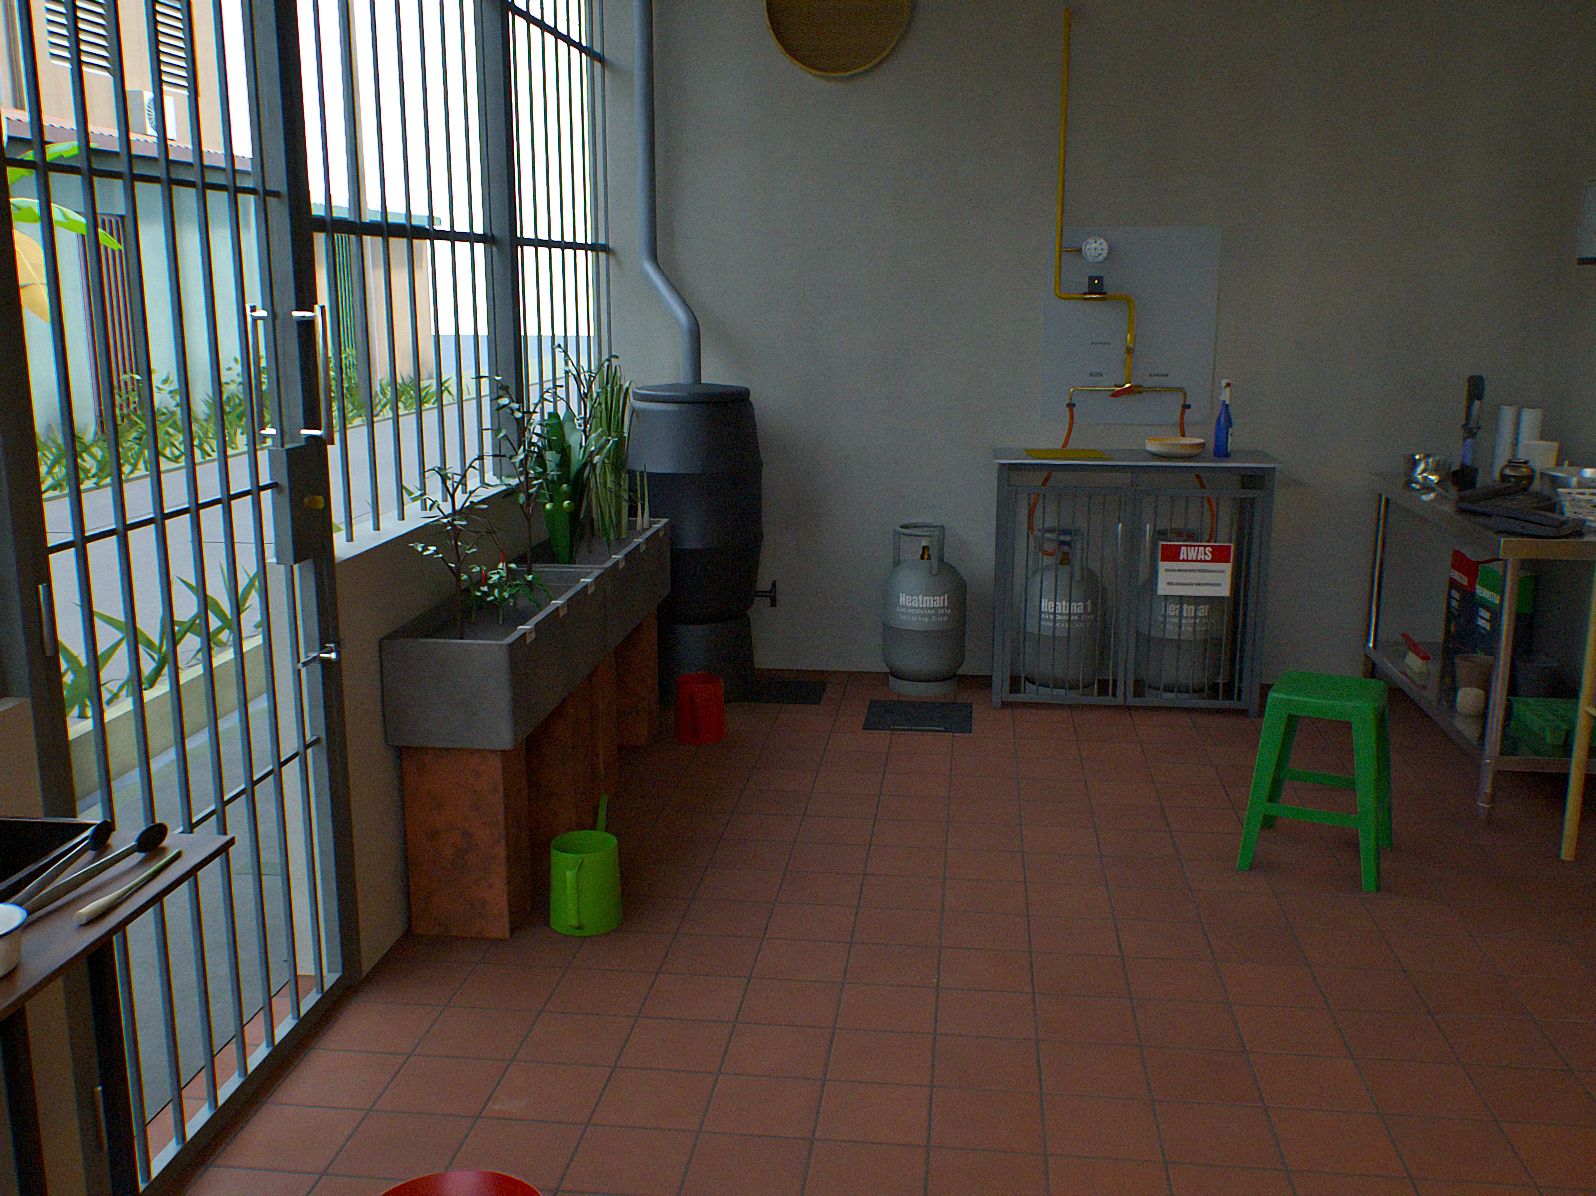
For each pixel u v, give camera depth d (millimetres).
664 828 4099
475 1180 2076
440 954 3334
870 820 4162
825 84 5299
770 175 5387
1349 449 5363
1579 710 3807
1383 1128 2657
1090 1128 2655
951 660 5379
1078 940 3410
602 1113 2700
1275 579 5492
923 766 4624
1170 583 5075
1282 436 5380
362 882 3204
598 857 3404
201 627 2540
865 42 5250
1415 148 5126
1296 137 5161
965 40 5215
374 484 3393
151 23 2332
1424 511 4620
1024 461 5015
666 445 5076
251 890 3670
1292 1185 2489
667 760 4677
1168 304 5321
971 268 5378
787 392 5548
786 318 5490
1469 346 5243
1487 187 5126
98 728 2240
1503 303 5200
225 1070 2845
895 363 5480
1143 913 3555
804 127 5339
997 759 4692
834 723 5069
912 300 5425
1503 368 5246
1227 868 3828
